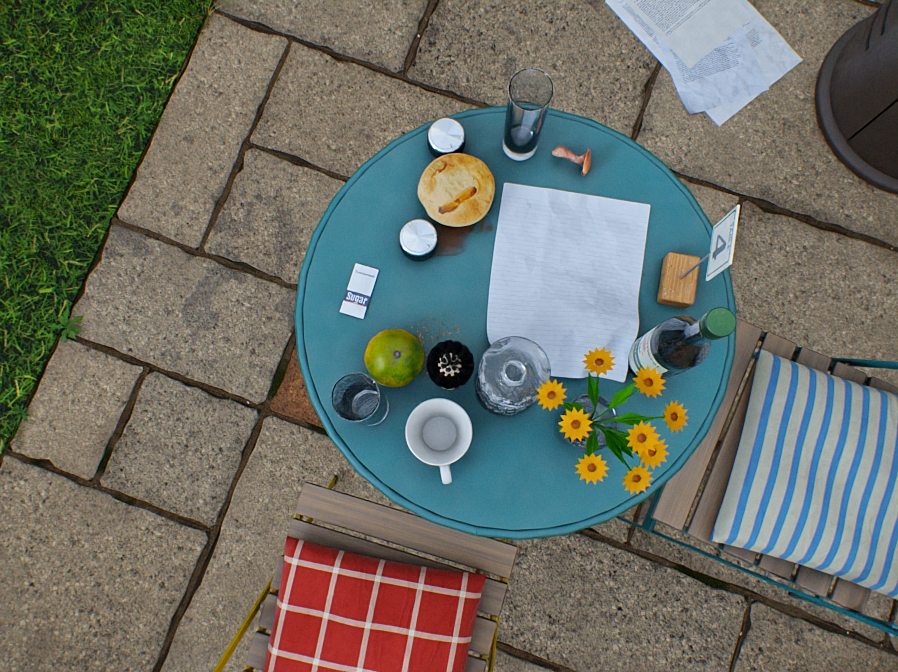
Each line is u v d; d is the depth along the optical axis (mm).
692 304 1072
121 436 1766
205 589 1710
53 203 1850
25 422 1769
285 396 1778
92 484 1751
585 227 1089
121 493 1745
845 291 1812
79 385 1783
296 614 1208
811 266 1821
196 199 1853
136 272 1825
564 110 1886
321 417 1051
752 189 1852
